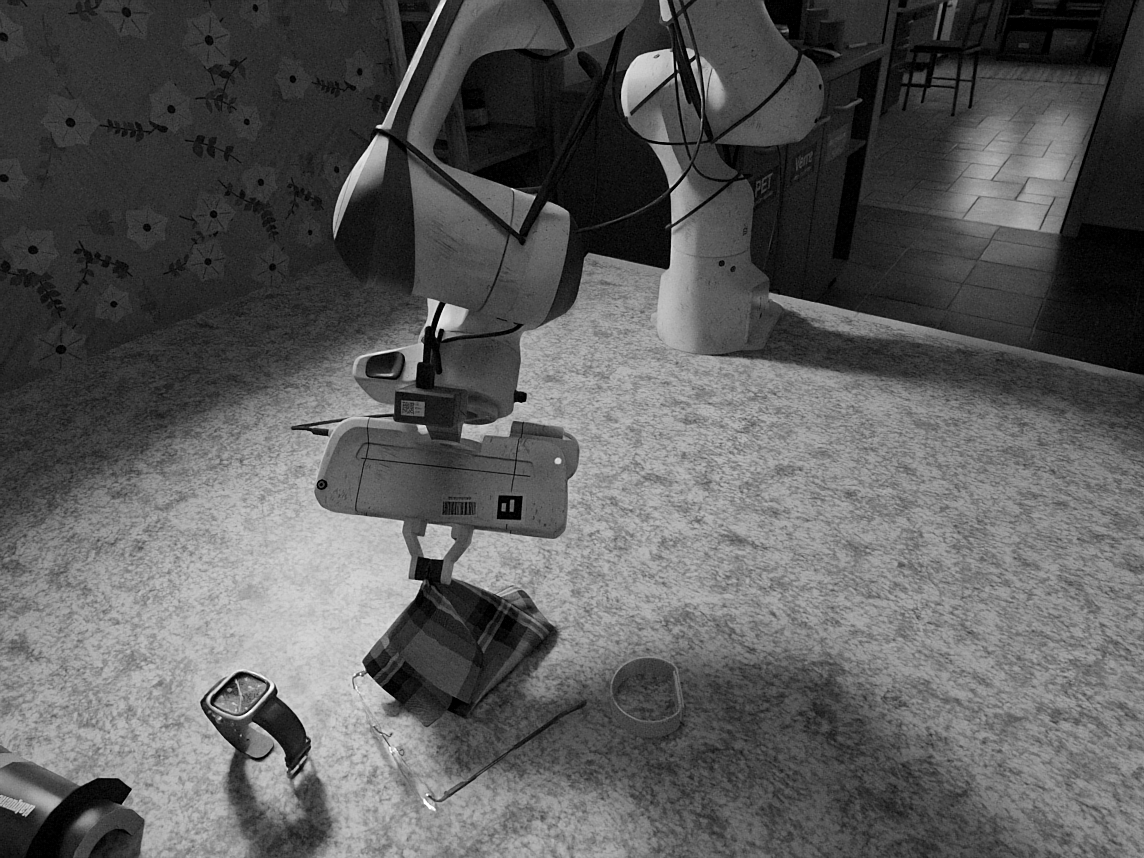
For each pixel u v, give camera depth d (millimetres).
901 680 596
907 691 587
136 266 1143
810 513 770
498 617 632
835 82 2209
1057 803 507
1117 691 579
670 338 1083
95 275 1098
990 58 7983
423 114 503
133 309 1158
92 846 478
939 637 630
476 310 555
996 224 3603
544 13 524
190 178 1171
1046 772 526
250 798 532
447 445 587
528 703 591
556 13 518
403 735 571
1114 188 3263
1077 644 618
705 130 903
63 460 898
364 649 642
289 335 1165
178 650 647
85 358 1121
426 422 504
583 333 1134
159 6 1060
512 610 637
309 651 642
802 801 516
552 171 519
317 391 1016
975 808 507
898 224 3652
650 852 491
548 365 1054
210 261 1238
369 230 487
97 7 998
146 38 1059
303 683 614
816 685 595
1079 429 878
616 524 766
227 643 652
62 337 1086
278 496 825
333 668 626
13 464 895
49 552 760
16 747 571
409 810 521
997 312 2801
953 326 2716
